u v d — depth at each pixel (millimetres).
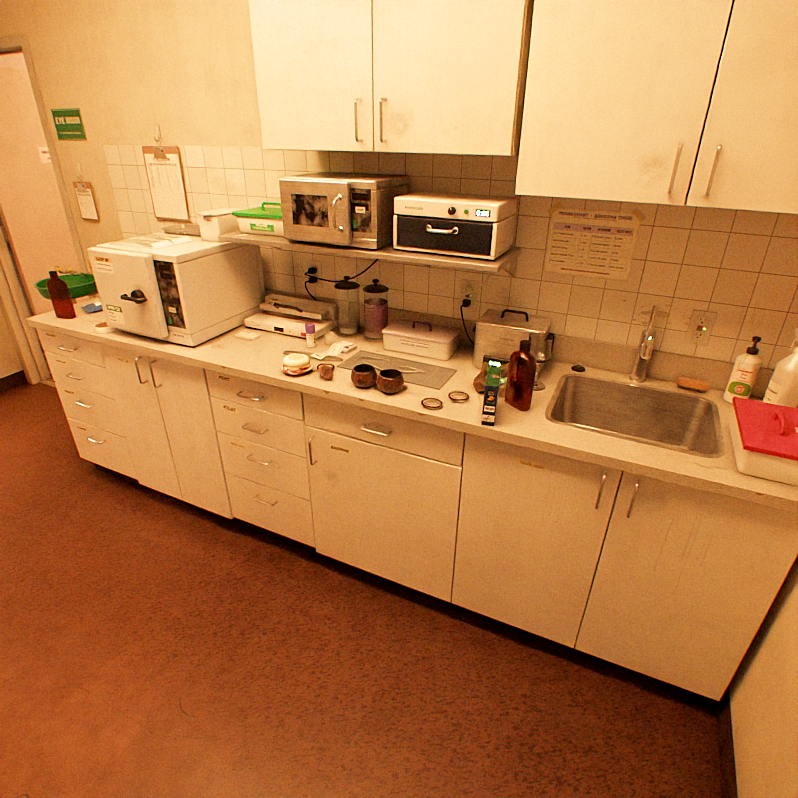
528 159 1385
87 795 1410
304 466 1932
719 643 1473
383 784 1450
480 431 1489
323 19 1456
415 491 1735
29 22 2306
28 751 1508
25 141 3268
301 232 1749
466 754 1524
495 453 1529
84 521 2418
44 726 1575
